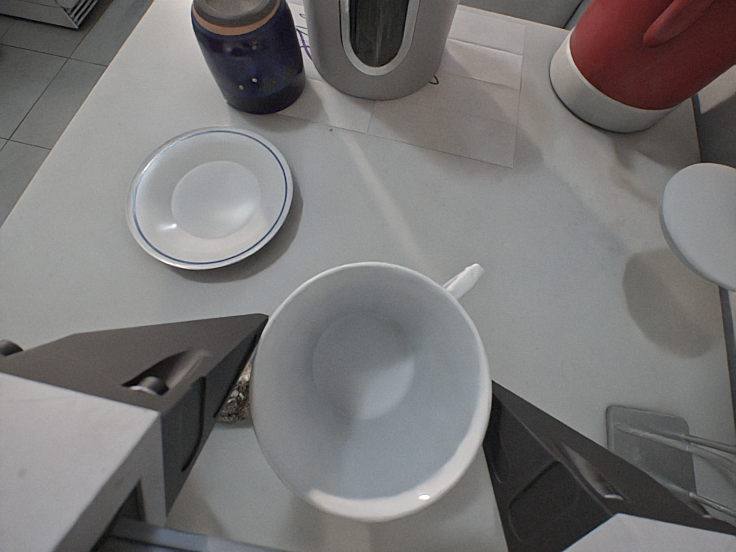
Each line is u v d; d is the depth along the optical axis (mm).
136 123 221
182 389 53
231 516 154
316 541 152
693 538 53
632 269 208
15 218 194
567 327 193
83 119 220
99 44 1201
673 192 146
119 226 197
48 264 187
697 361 191
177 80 235
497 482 85
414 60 209
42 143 1052
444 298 104
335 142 225
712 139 244
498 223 212
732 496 168
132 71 236
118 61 238
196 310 183
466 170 224
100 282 185
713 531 58
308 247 199
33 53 1171
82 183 204
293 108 232
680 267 210
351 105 236
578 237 213
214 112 228
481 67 256
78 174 206
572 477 64
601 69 211
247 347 93
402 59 204
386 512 84
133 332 68
